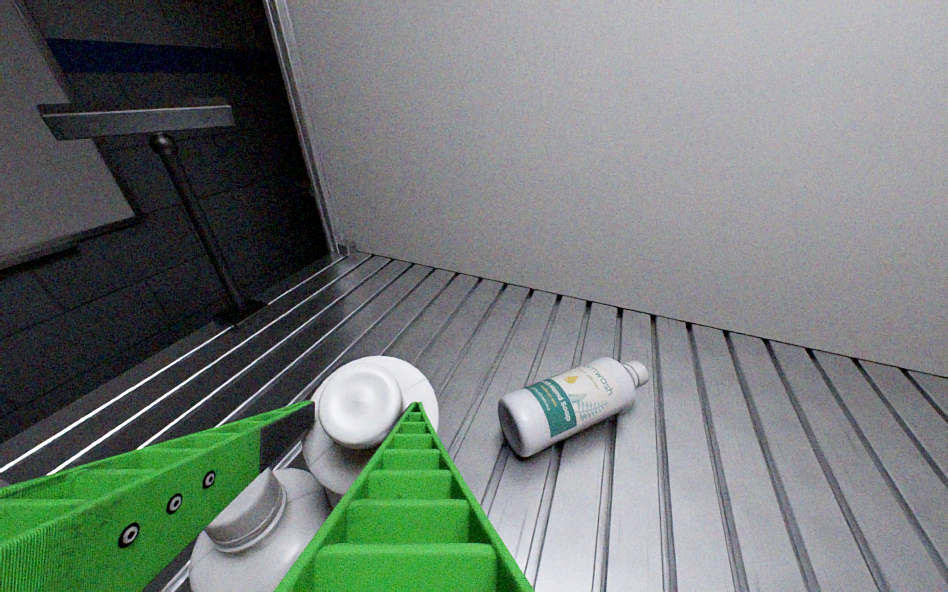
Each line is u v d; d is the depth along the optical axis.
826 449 0.361
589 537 0.293
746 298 0.494
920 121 0.344
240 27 1.264
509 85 0.476
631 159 0.462
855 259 0.421
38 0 0.837
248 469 0.103
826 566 0.276
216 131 1.260
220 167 1.298
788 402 0.413
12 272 0.886
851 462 0.349
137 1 0.998
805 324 0.480
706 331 0.527
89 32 0.924
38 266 0.925
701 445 0.366
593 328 0.534
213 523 0.142
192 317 1.315
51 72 0.870
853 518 0.308
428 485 0.075
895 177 0.371
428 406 0.161
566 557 0.281
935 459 0.352
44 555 0.053
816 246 0.430
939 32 0.313
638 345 0.500
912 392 0.426
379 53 0.525
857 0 0.322
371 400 0.125
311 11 0.533
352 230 0.741
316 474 0.143
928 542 0.293
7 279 0.881
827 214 0.410
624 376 0.371
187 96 1.157
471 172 0.564
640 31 0.393
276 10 0.524
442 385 0.452
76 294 1.005
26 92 0.841
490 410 0.404
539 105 0.473
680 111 0.416
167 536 0.076
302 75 0.585
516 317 0.563
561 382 0.360
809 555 0.282
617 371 0.373
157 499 0.073
